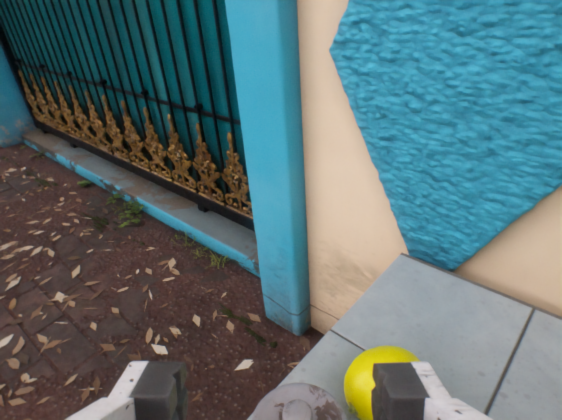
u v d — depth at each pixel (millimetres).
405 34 529
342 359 504
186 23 1127
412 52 535
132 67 1427
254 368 972
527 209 526
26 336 1116
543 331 516
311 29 655
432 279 609
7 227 1601
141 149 1615
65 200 1746
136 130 1626
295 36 674
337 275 897
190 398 919
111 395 95
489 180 543
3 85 2228
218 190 1360
